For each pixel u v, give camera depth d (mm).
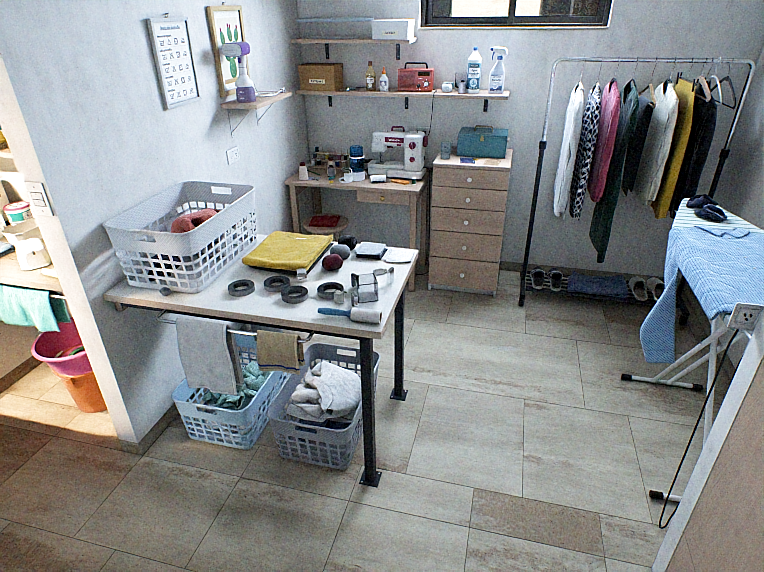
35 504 2043
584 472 2142
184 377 2505
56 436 2367
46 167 1628
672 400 2518
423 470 2163
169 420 2423
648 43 2856
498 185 3021
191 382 1914
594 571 1771
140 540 1898
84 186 1782
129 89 1935
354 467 2183
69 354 2473
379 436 2337
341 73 3315
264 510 2003
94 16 1741
